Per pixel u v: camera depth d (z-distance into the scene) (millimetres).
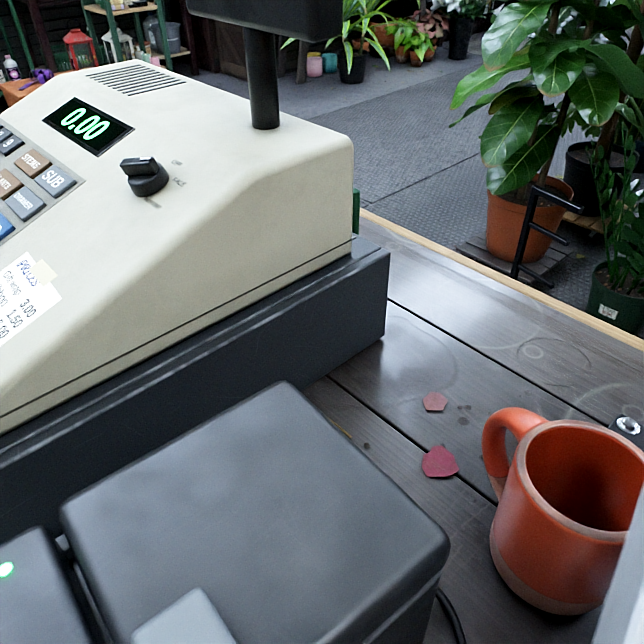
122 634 224
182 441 300
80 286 357
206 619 214
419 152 3315
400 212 2724
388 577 240
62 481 364
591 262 2337
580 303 2112
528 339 572
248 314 437
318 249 465
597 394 509
